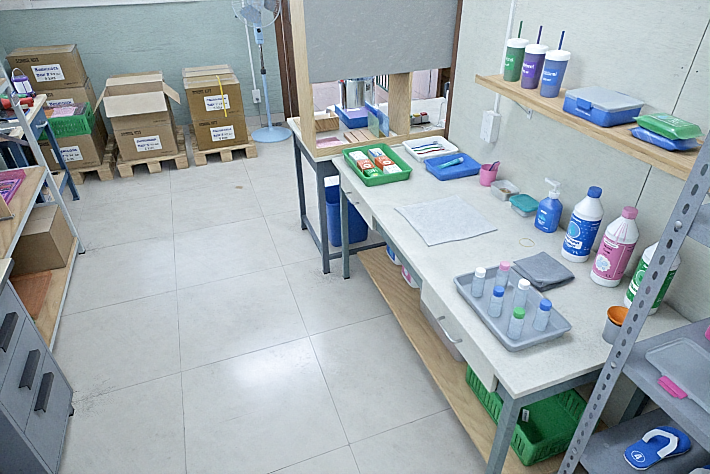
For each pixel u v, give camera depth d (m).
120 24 3.794
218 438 1.788
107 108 3.361
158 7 3.823
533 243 1.584
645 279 0.910
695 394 0.936
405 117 2.286
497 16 1.788
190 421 1.852
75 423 1.854
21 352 1.518
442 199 1.837
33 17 3.579
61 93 3.559
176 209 3.255
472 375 1.734
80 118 3.378
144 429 1.826
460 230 1.651
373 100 3.912
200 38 4.051
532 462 1.504
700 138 1.162
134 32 3.857
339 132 2.469
